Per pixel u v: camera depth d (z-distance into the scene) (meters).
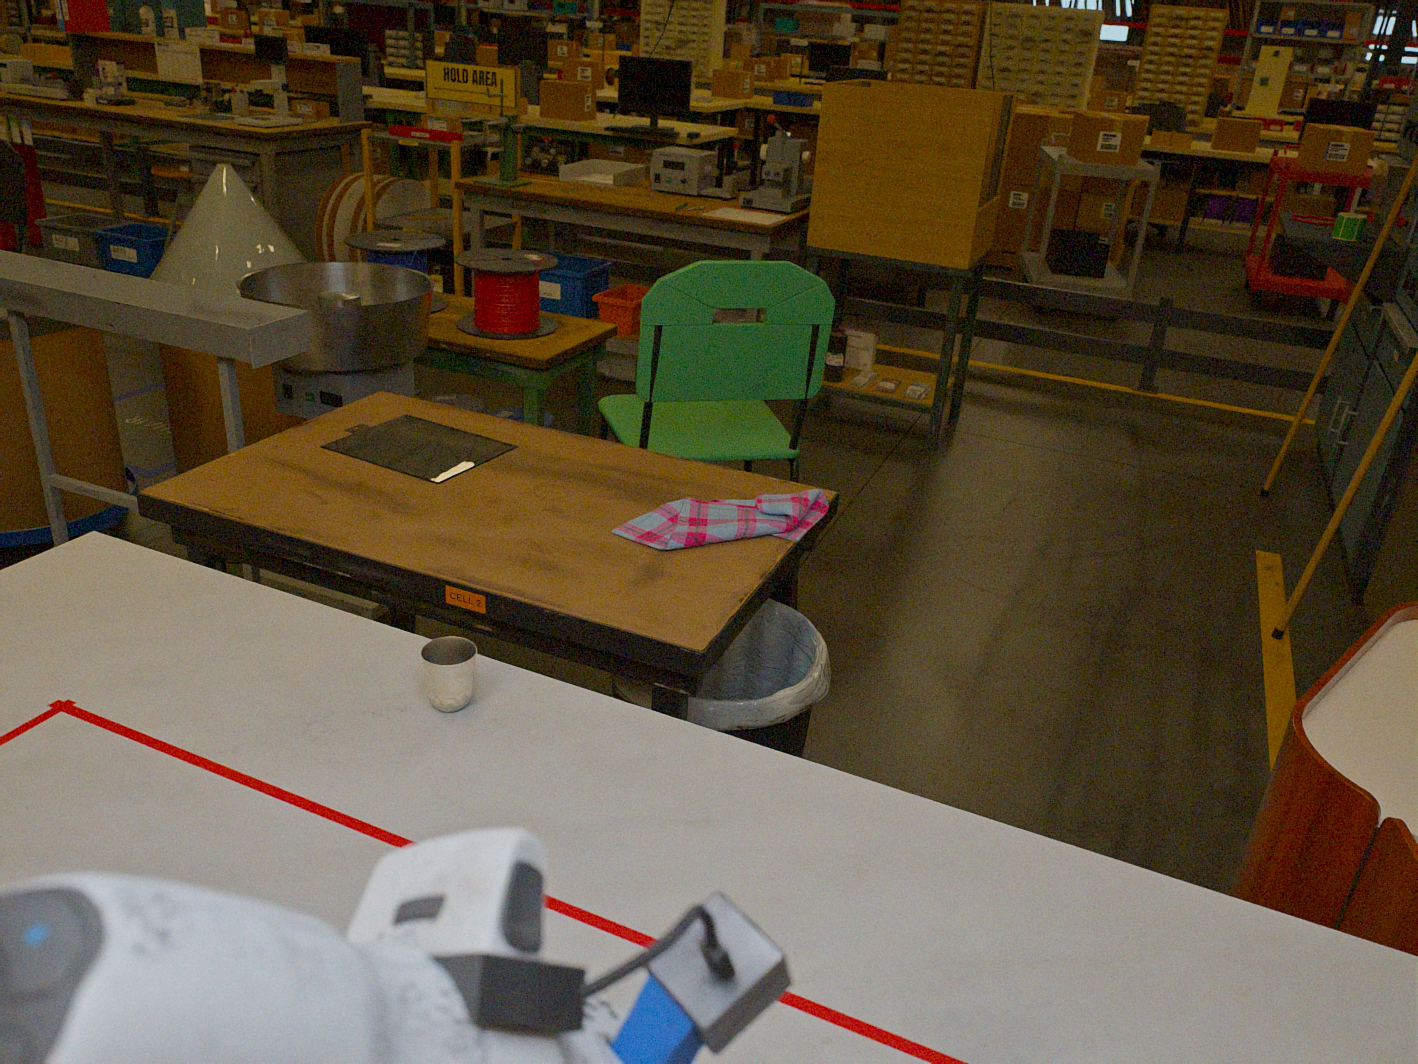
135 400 4.306
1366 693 1.737
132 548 1.637
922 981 1.003
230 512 1.857
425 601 1.784
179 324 2.197
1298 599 3.131
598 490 2.042
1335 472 4.047
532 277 3.236
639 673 1.667
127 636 1.424
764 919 1.058
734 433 2.532
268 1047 0.263
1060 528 3.802
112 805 1.139
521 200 4.551
